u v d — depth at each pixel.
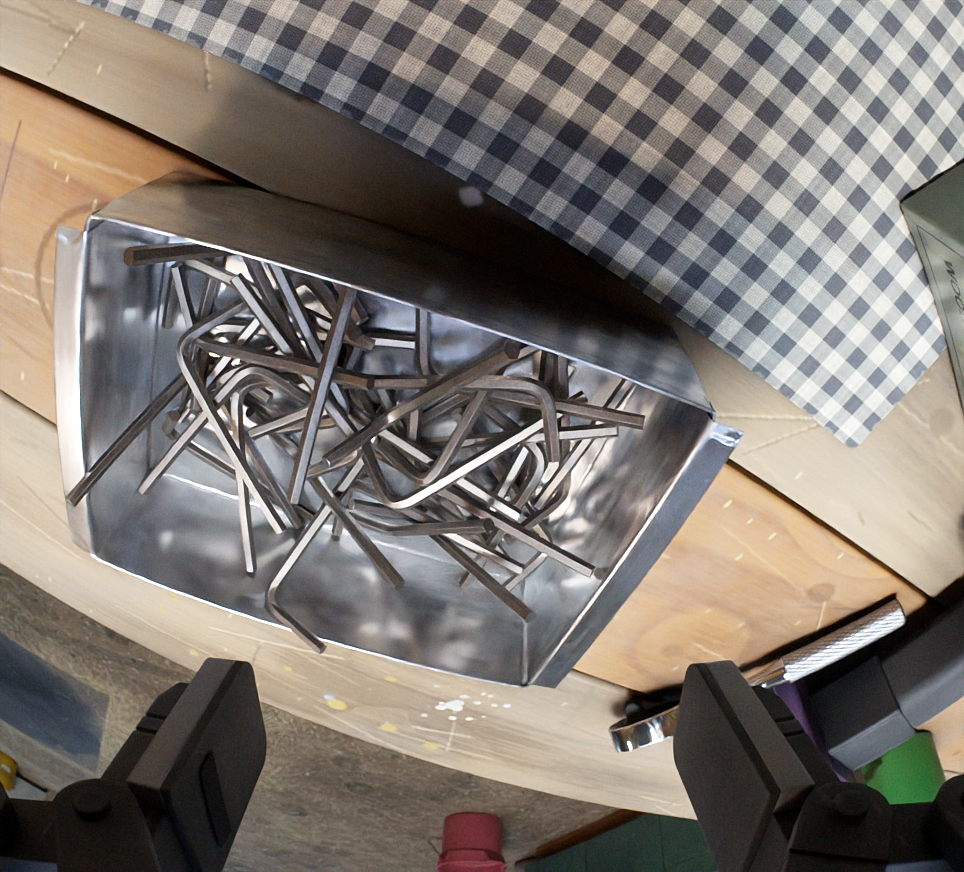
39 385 0.230
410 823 2.579
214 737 0.079
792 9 0.144
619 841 2.220
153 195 0.156
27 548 0.291
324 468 0.222
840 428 0.227
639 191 0.182
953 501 0.251
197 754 0.072
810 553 0.268
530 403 0.205
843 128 0.164
